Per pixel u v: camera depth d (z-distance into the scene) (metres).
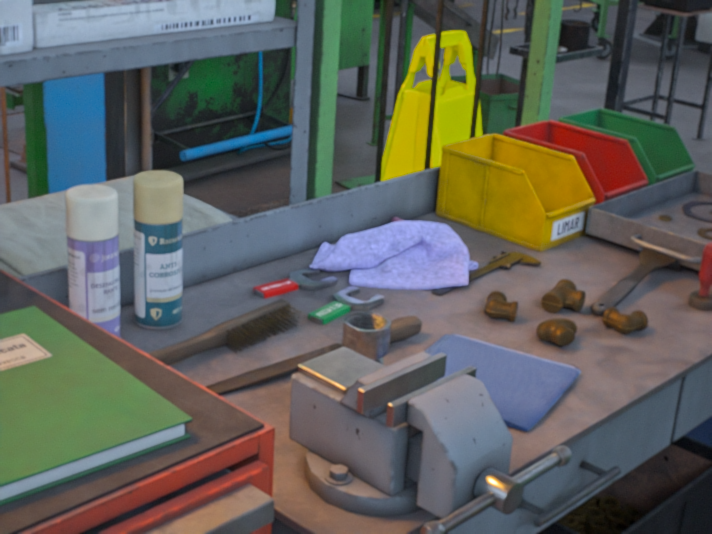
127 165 2.137
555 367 1.443
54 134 2.974
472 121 2.287
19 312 1.197
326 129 1.844
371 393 1.099
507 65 7.660
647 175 2.079
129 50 1.526
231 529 0.971
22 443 0.956
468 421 1.088
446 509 1.072
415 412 1.071
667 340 1.562
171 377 1.124
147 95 2.092
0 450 0.944
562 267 1.796
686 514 1.933
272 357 1.445
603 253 1.866
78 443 0.962
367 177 5.089
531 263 1.790
